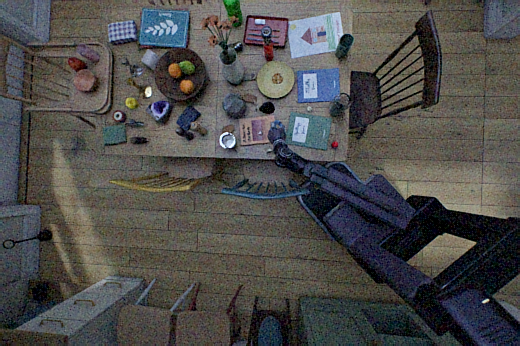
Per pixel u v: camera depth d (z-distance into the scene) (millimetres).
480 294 385
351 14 1124
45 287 1925
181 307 1949
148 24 1186
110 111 1223
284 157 837
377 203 780
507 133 1752
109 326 1560
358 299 1829
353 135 1847
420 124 1805
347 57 1124
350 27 1124
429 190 1794
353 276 1835
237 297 1910
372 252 795
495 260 604
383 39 1836
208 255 1934
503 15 1643
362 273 1829
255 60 1161
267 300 1889
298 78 1137
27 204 2078
